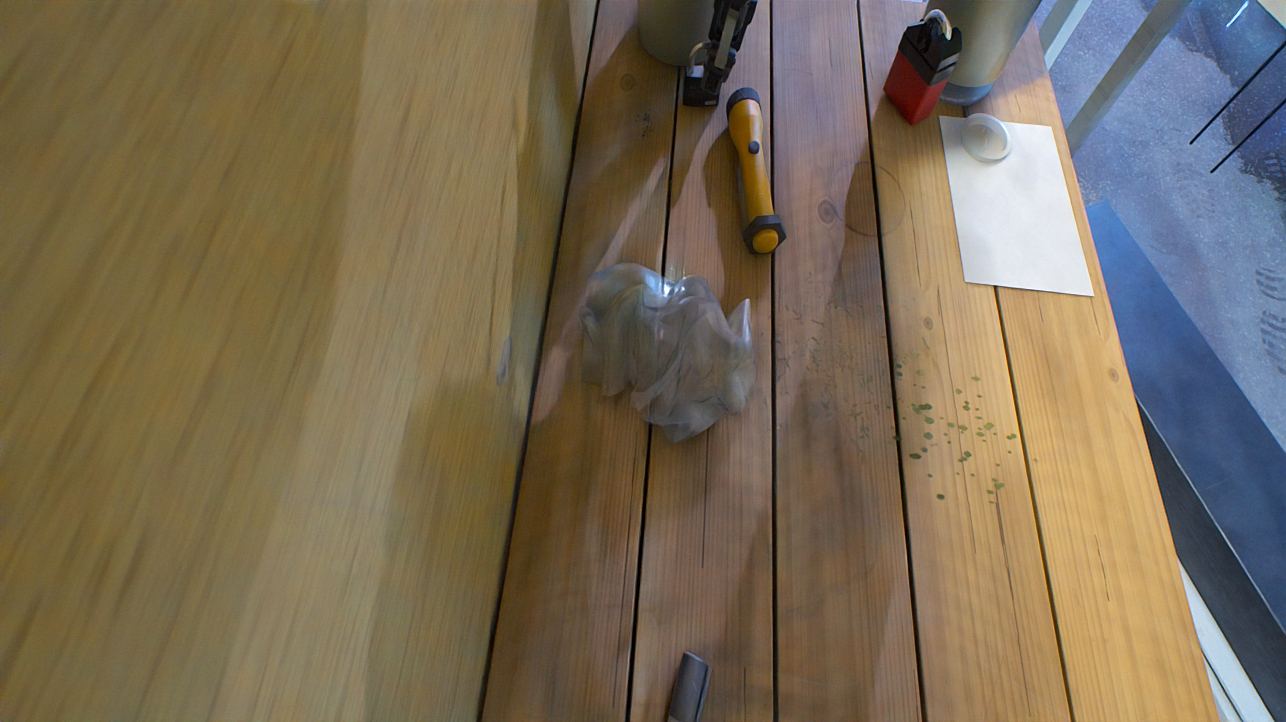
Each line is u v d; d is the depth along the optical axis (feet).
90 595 0.397
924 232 1.874
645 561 1.482
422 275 0.892
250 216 0.521
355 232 0.695
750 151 1.868
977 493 1.546
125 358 0.410
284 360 0.582
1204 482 3.239
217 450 0.503
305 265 0.605
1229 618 3.189
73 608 0.386
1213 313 4.877
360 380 0.732
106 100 0.383
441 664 1.105
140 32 0.404
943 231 1.875
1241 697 3.126
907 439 1.605
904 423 1.623
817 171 1.973
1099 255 3.826
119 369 0.406
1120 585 1.455
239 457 0.530
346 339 0.693
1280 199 5.336
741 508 1.533
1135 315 3.651
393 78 0.759
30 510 0.355
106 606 0.410
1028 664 1.387
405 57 0.787
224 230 0.492
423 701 1.027
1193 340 3.581
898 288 1.793
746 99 1.938
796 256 1.840
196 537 0.486
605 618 1.431
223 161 0.486
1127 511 1.526
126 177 0.401
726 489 1.553
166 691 0.467
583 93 2.205
